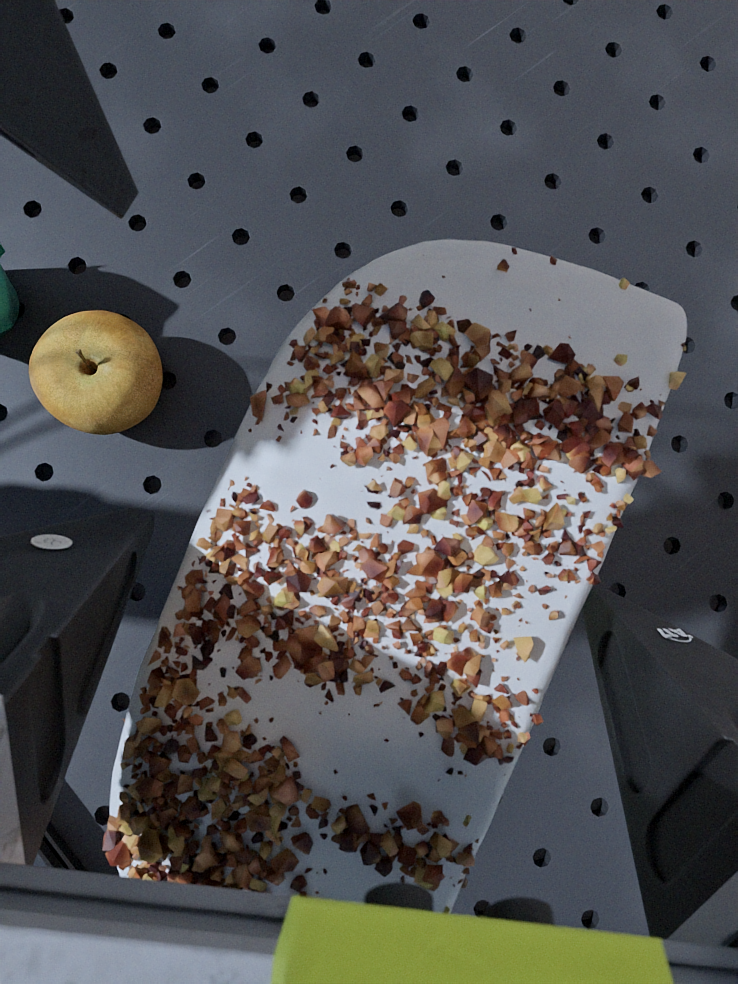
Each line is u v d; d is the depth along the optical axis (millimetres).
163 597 479
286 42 519
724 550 503
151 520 132
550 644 120
